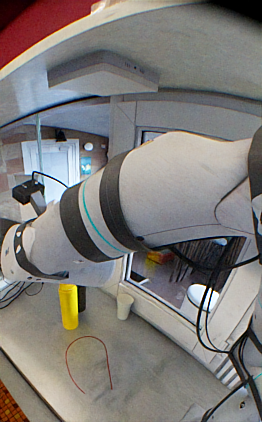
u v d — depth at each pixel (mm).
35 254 251
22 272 289
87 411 732
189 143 71
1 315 966
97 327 918
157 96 195
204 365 822
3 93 178
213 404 745
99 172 133
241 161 59
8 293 1053
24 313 967
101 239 181
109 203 137
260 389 333
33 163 2052
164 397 759
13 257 268
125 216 142
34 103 299
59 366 819
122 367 818
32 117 454
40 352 851
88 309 976
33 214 989
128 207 133
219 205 92
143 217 135
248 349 328
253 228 87
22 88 173
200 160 74
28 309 981
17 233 247
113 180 121
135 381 789
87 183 145
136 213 134
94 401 750
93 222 164
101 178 129
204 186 86
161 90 173
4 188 2149
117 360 834
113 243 182
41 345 869
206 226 118
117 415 725
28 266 271
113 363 827
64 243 208
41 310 975
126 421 715
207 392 770
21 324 931
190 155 75
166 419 718
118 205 132
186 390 773
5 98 212
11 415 1537
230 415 434
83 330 909
